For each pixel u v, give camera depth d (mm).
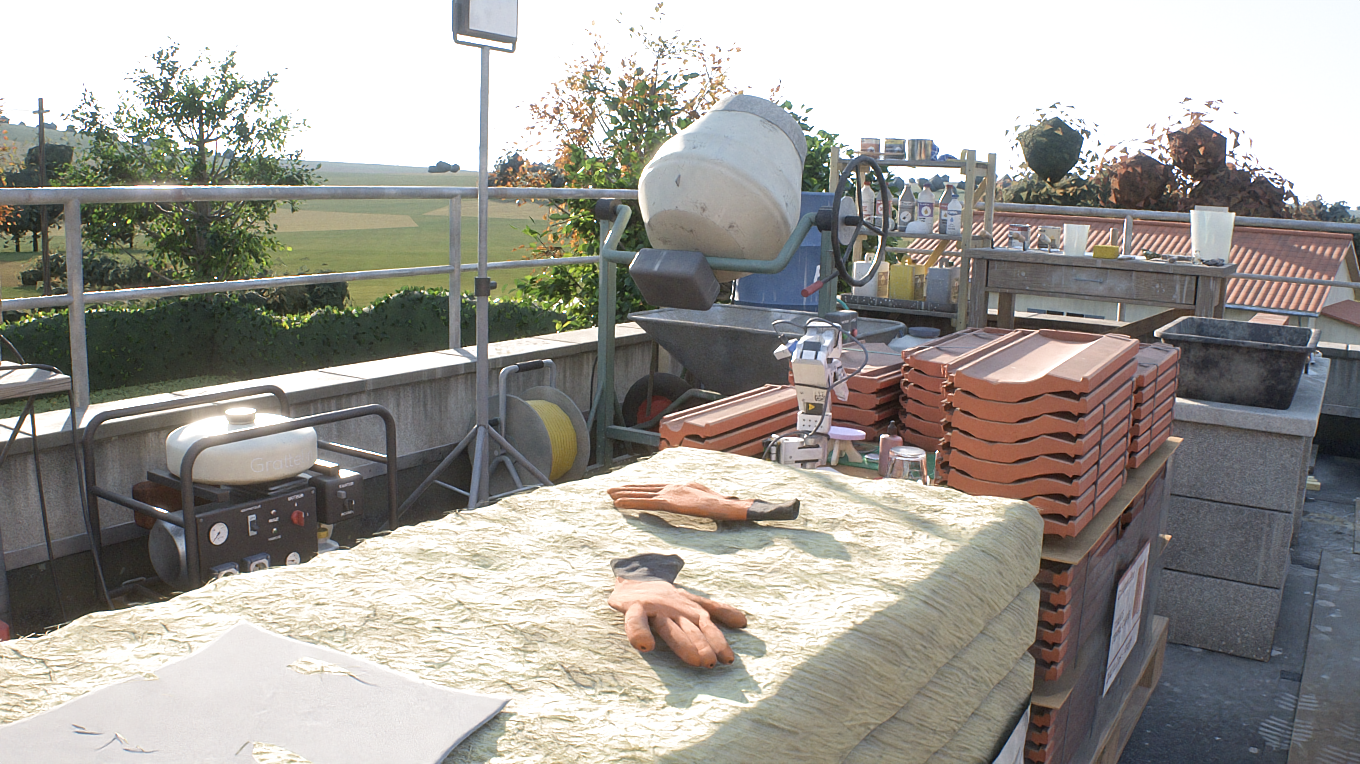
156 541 2463
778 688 804
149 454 2697
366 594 954
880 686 934
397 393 3406
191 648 810
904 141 5600
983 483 1585
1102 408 1581
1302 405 2587
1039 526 1335
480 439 3031
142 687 729
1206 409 2547
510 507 1267
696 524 1239
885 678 939
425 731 699
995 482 1577
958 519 1260
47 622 2495
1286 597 2997
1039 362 1692
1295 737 2151
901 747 992
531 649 863
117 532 2632
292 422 2429
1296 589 3061
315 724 697
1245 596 2564
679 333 3848
